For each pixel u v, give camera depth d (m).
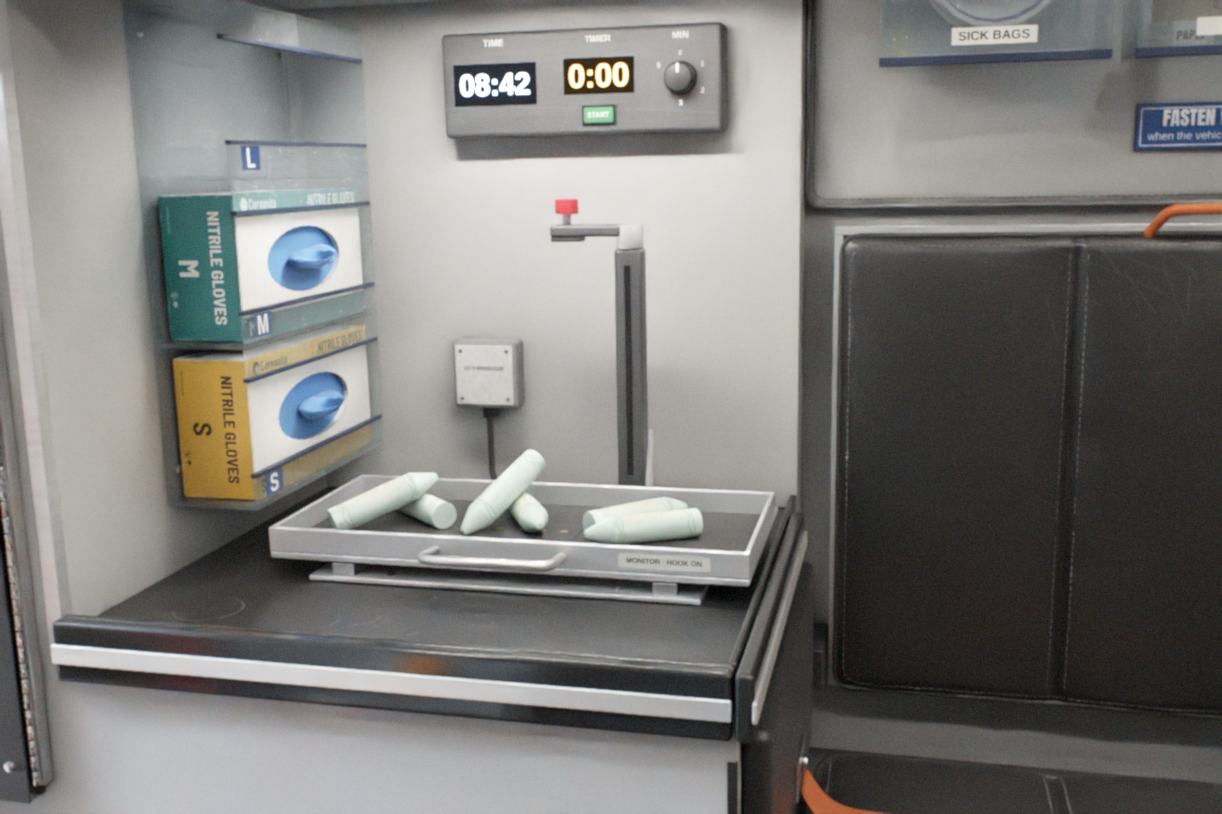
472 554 1.028
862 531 1.233
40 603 0.952
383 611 0.986
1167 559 1.166
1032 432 1.174
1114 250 1.131
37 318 0.913
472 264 1.290
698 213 1.224
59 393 0.941
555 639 0.920
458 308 1.303
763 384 1.241
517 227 1.270
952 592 1.221
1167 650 1.182
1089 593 1.191
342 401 1.180
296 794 0.930
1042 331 1.156
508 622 0.957
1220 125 1.125
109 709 0.955
